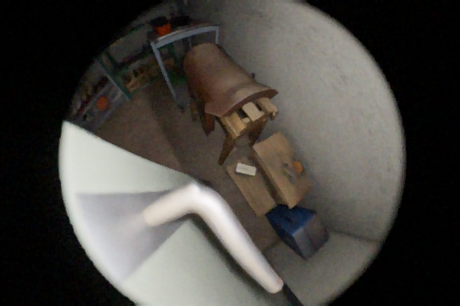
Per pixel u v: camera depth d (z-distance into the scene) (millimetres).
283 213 806
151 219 65
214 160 1116
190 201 71
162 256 54
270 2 155
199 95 522
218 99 437
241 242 69
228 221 72
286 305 170
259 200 826
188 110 1195
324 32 140
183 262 68
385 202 176
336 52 166
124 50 622
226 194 1065
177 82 1080
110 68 642
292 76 415
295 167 638
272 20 238
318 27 140
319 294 209
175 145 1108
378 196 217
